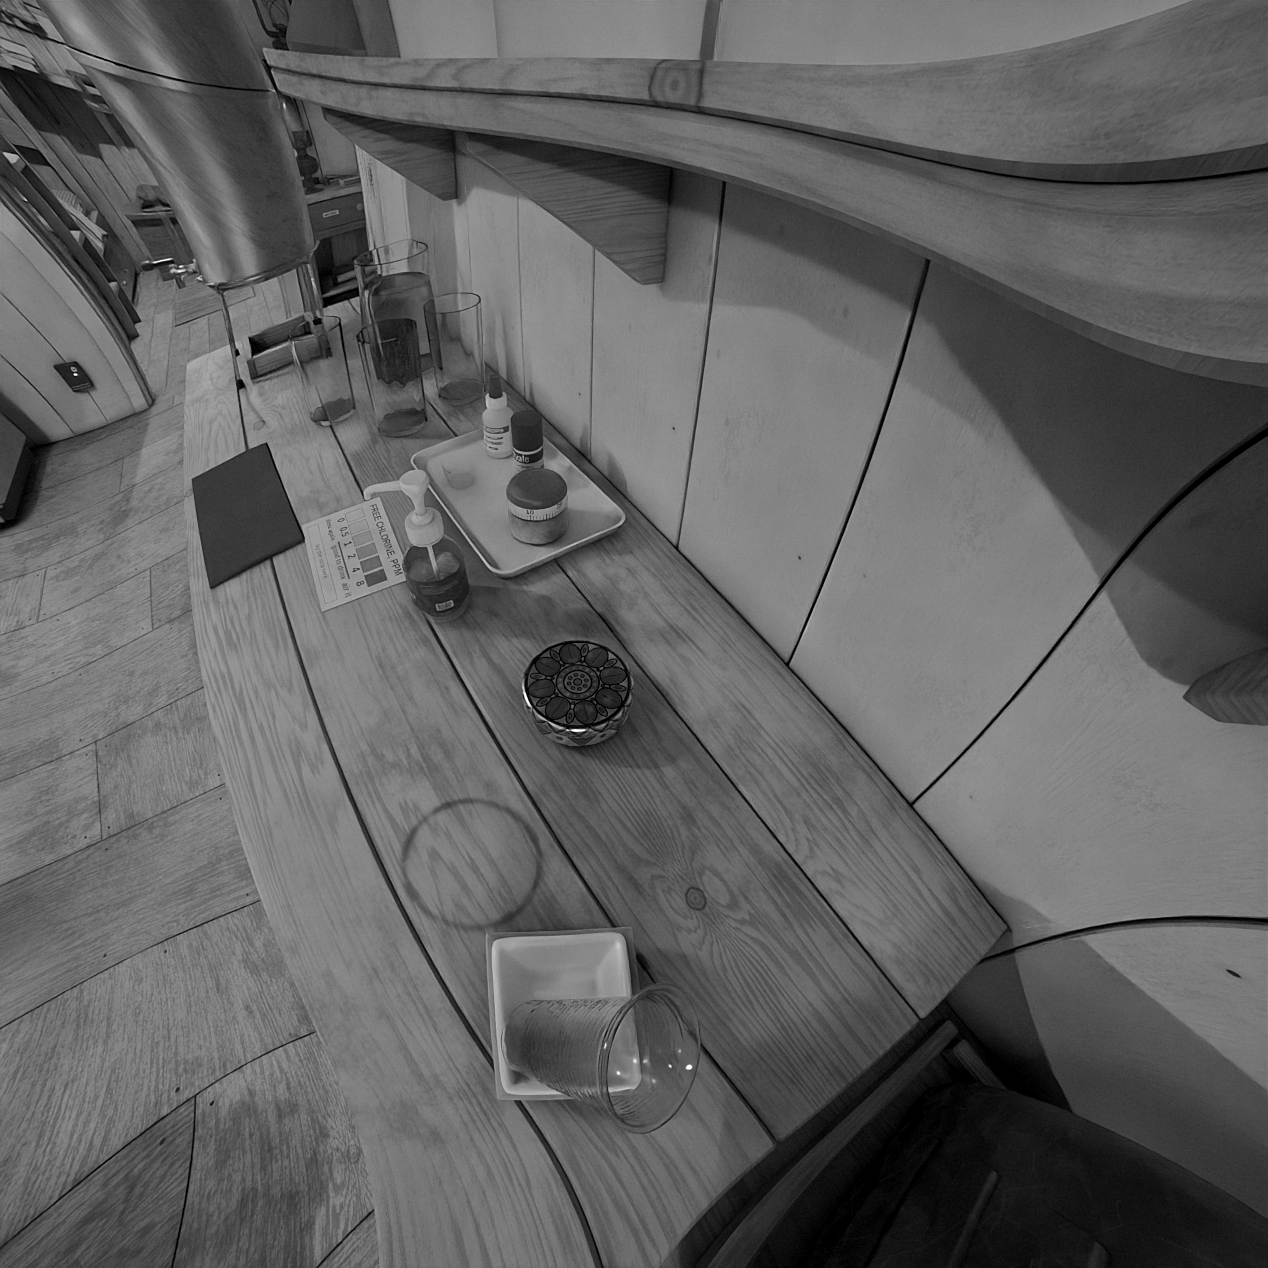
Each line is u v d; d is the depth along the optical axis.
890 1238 0.329
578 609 0.602
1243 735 0.225
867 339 0.340
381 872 0.434
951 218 0.090
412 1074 0.333
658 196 0.409
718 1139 0.311
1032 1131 0.320
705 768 0.500
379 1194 0.287
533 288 0.683
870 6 0.116
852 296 0.331
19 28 3.363
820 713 0.534
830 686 0.527
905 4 0.112
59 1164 0.824
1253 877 0.246
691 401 0.530
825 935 0.409
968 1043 0.456
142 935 1.015
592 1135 0.313
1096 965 0.335
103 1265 0.769
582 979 0.370
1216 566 0.210
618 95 0.145
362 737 0.507
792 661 0.564
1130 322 0.075
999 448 0.291
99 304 2.096
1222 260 0.067
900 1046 0.480
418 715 0.523
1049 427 0.255
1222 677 0.205
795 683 0.554
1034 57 0.075
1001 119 0.078
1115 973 0.326
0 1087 0.879
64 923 1.020
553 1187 0.292
